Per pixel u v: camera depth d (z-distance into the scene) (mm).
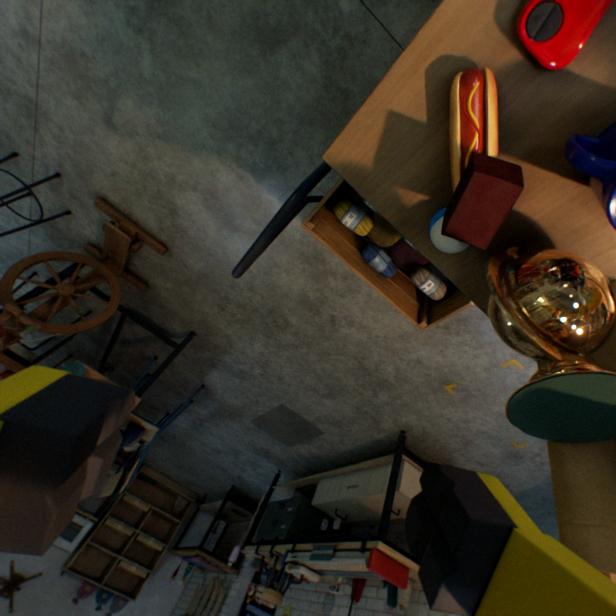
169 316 2419
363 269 1197
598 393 278
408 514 74
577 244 418
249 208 1650
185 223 1826
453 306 1188
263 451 3466
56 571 4212
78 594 4080
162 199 1766
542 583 53
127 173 1724
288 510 2910
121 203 1865
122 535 4712
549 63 306
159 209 1815
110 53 1368
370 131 403
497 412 2081
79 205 1966
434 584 59
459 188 366
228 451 3736
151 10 1230
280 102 1304
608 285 352
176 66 1328
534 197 398
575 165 298
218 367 2672
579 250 422
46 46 1424
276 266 1837
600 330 344
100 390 54
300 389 2540
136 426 2606
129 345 2851
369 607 2428
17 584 3942
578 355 361
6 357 1763
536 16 290
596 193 321
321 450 3082
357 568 2016
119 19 1279
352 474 2724
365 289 1765
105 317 1850
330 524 2935
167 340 2322
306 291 1891
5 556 4029
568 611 50
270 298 2009
